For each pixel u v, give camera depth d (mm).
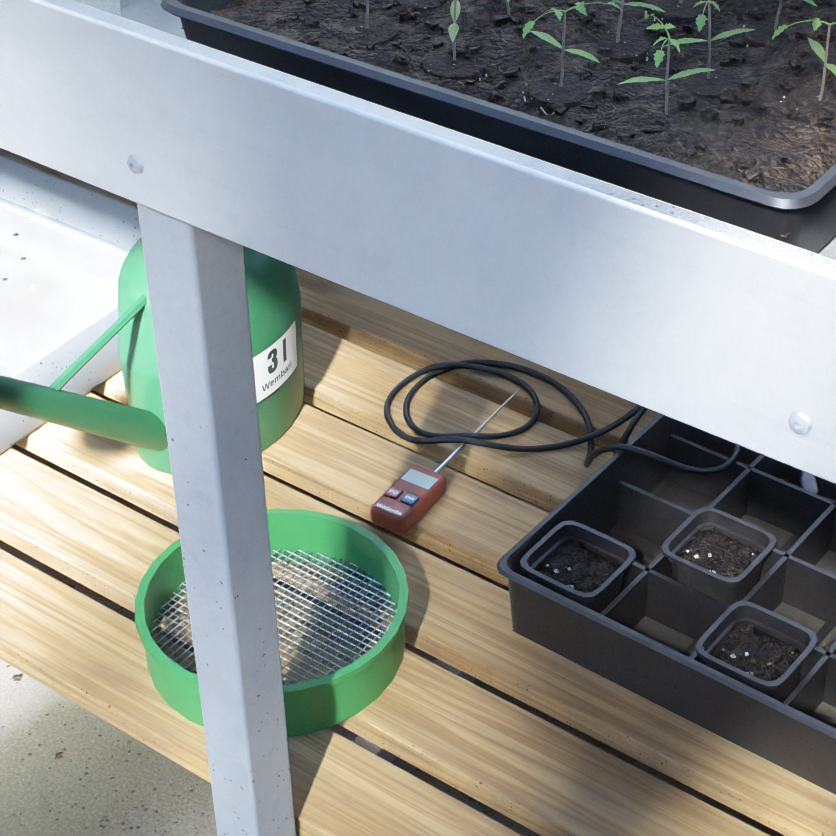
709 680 1359
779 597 1491
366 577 1520
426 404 1723
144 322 1558
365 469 1650
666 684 1394
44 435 1698
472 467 1663
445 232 867
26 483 1644
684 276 793
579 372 860
